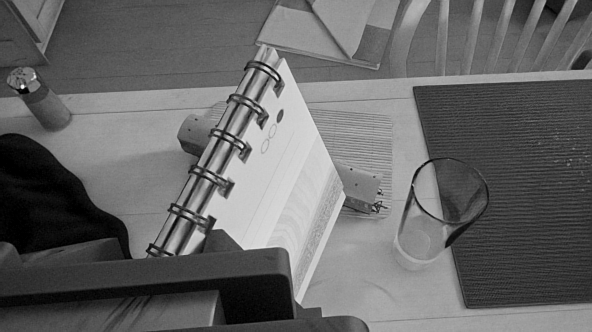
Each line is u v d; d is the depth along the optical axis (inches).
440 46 28.43
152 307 2.66
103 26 69.38
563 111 21.15
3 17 57.10
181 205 4.74
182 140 18.40
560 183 18.97
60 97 22.22
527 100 21.56
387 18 68.24
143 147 20.44
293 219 7.48
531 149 19.97
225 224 5.31
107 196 19.04
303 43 65.86
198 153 18.85
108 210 18.66
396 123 21.00
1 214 17.34
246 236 5.97
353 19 67.89
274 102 5.48
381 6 69.90
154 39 67.53
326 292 16.64
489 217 18.15
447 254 17.39
